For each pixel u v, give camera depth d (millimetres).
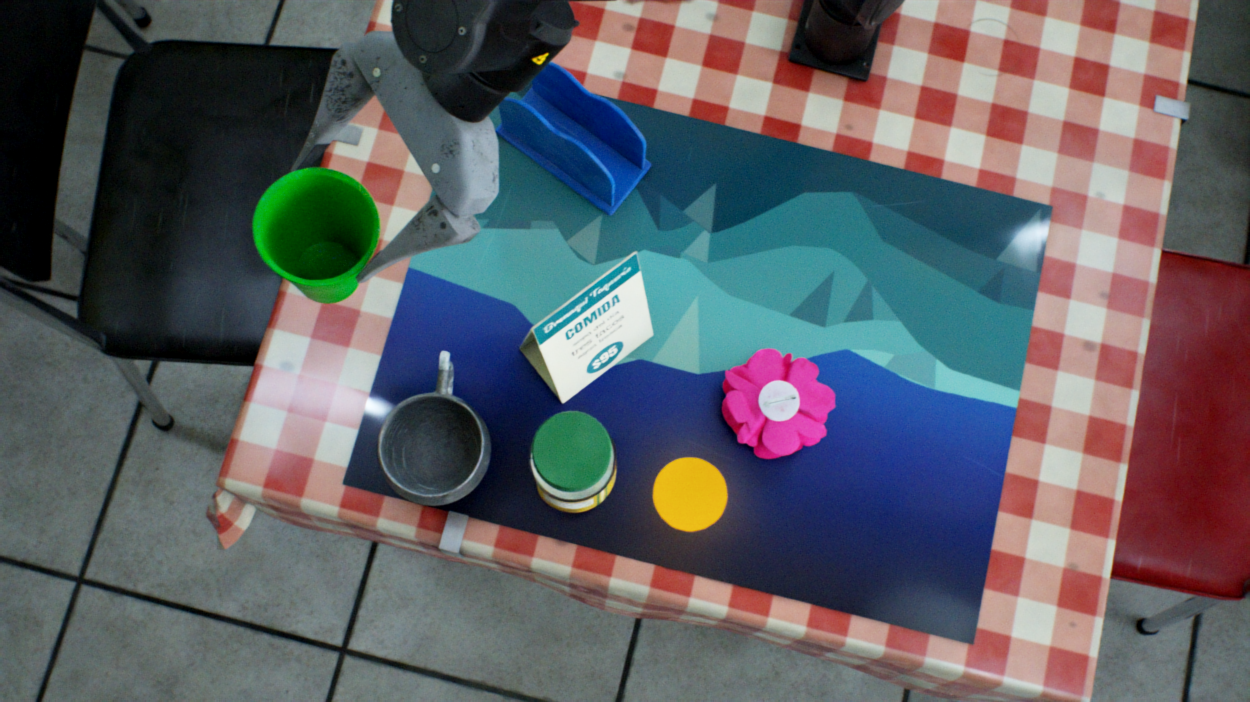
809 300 1201
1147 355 1505
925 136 1246
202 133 1538
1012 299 1207
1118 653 1873
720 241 1213
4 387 1921
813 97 1252
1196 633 1883
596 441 1042
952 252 1217
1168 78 1268
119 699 1819
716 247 1211
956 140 1246
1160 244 1227
